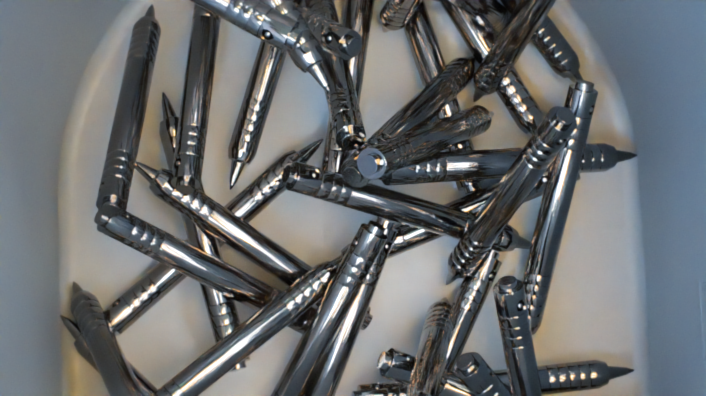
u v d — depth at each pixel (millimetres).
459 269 886
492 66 887
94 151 921
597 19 903
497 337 910
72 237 916
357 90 906
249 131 901
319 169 858
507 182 842
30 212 849
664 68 833
